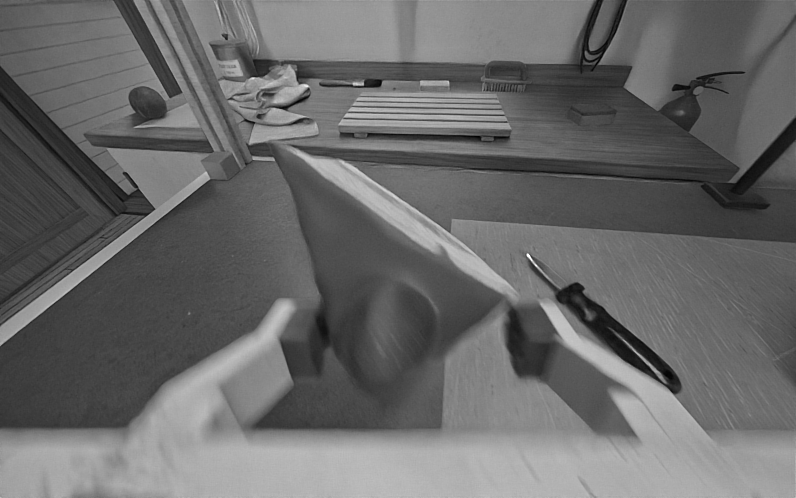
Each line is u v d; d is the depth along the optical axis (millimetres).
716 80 924
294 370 83
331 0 911
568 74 948
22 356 267
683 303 304
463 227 400
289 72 914
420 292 80
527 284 324
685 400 234
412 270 81
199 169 733
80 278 340
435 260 80
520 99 862
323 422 225
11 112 1349
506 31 907
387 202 104
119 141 692
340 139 655
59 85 1704
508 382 246
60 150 1559
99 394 242
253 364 71
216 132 490
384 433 219
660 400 59
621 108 796
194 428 54
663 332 279
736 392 239
